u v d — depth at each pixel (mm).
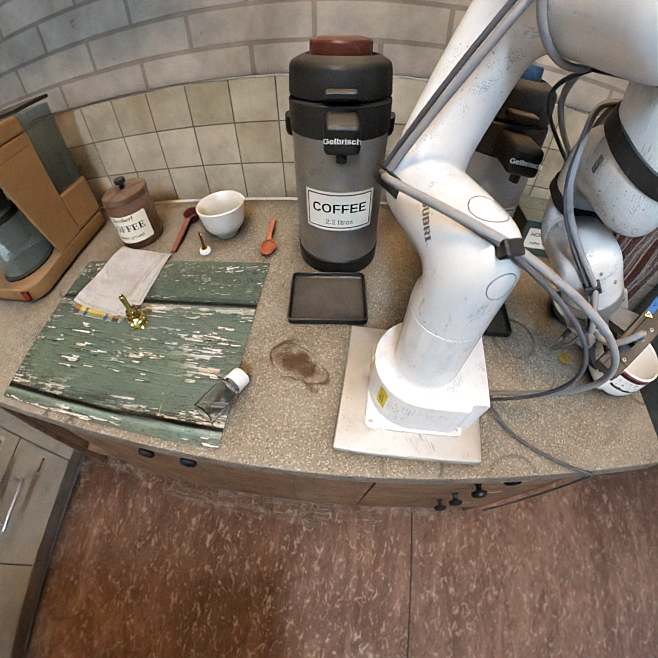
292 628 829
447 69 208
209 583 917
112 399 425
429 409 329
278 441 396
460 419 339
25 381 437
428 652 756
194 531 1036
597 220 267
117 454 820
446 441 376
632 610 708
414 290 280
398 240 647
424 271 247
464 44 190
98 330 508
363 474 368
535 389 428
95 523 1014
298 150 430
